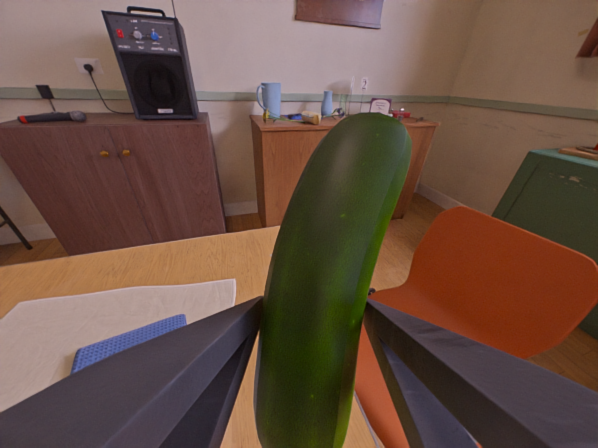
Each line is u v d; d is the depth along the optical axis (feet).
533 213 4.200
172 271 1.569
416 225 6.532
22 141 3.316
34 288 1.410
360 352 2.036
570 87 4.489
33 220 5.223
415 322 0.226
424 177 8.134
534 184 4.131
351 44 5.322
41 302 1.322
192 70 4.683
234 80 4.993
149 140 3.790
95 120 3.792
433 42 5.871
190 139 3.968
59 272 1.527
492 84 5.750
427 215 7.046
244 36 4.652
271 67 5.077
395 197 0.300
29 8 3.652
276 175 4.755
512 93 5.385
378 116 0.313
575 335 3.788
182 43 3.546
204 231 4.993
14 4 3.588
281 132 4.323
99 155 3.688
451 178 7.150
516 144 5.442
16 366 1.035
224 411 0.210
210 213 4.813
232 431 0.875
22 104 4.193
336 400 0.243
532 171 4.114
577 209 3.656
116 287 1.438
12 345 1.113
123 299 1.358
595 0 4.063
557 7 4.513
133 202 4.226
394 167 0.289
